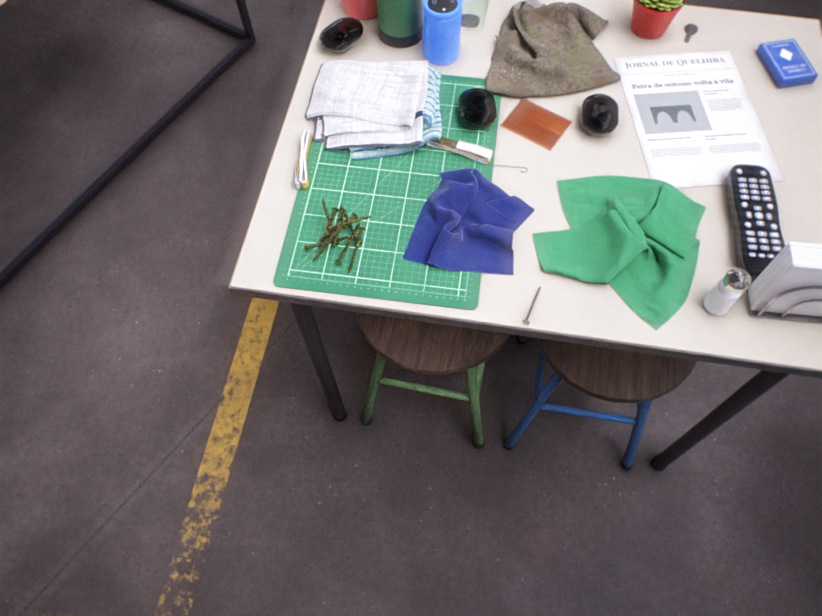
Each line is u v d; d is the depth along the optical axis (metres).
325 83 1.101
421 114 1.053
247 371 1.701
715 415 1.238
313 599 1.456
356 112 1.069
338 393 1.501
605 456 1.593
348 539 1.513
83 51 2.238
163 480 1.577
